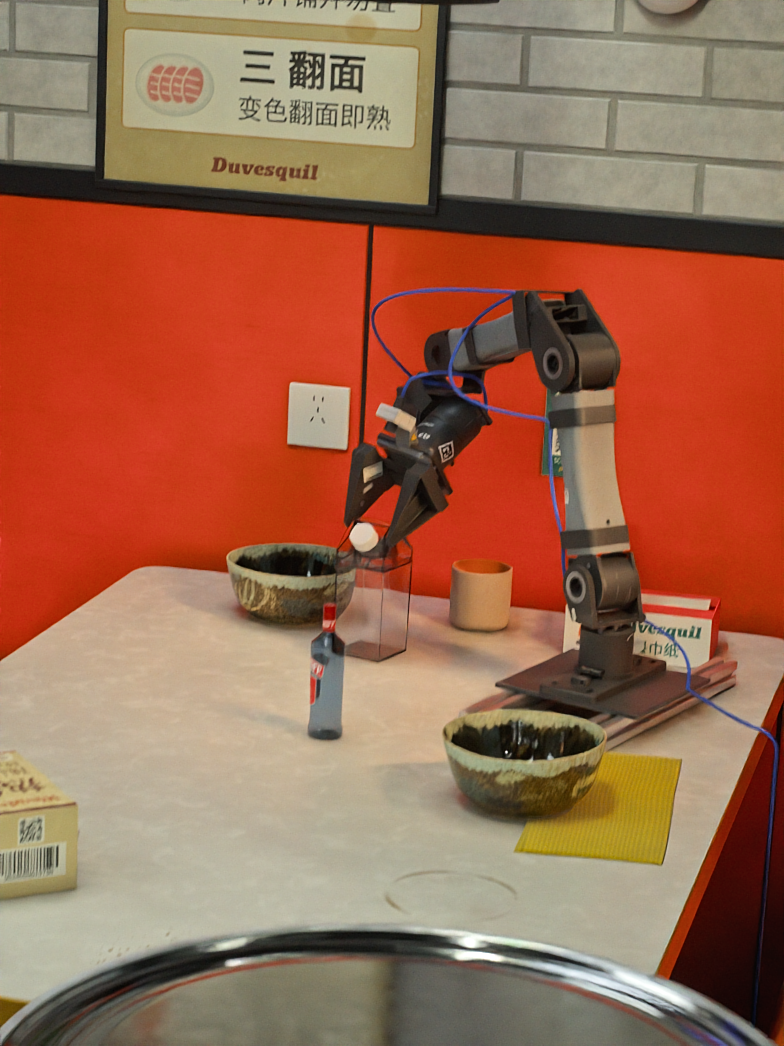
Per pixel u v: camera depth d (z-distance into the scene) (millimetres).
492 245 3519
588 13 3419
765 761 3579
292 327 3615
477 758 2739
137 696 3125
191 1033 1877
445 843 2701
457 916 2513
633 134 3439
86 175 3639
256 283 3615
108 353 3693
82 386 3714
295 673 3244
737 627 3548
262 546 3544
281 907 2514
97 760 2897
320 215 3566
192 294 3642
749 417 3481
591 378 3108
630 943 2470
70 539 3770
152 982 1962
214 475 3692
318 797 2816
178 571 3683
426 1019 1919
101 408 3714
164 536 3732
